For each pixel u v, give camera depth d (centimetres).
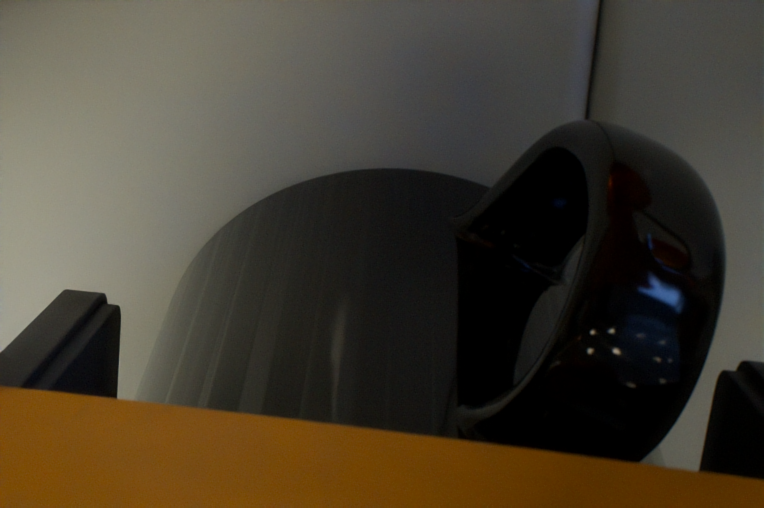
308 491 6.7
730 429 12.8
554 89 19.0
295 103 20.2
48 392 8.2
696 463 21.4
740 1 17.7
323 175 20.3
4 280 23.4
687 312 12.2
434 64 19.3
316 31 19.6
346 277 16.6
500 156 19.7
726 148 18.7
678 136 18.8
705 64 18.2
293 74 20.0
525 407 12.6
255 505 6.5
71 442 7.3
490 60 19.0
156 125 21.1
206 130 20.9
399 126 19.9
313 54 19.7
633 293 12.2
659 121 18.8
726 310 20.0
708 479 7.1
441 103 19.6
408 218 18.1
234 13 19.8
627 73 18.6
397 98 19.7
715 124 18.6
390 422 13.4
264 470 7.0
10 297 23.6
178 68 20.5
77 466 7.0
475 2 18.7
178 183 21.5
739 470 12.4
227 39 20.0
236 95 20.4
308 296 16.5
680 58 18.3
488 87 19.3
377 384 14.1
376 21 19.2
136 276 22.6
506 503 6.6
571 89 19.0
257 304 16.9
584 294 12.4
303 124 20.4
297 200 19.7
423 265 16.8
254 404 14.5
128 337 23.3
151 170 21.5
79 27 20.6
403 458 7.2
